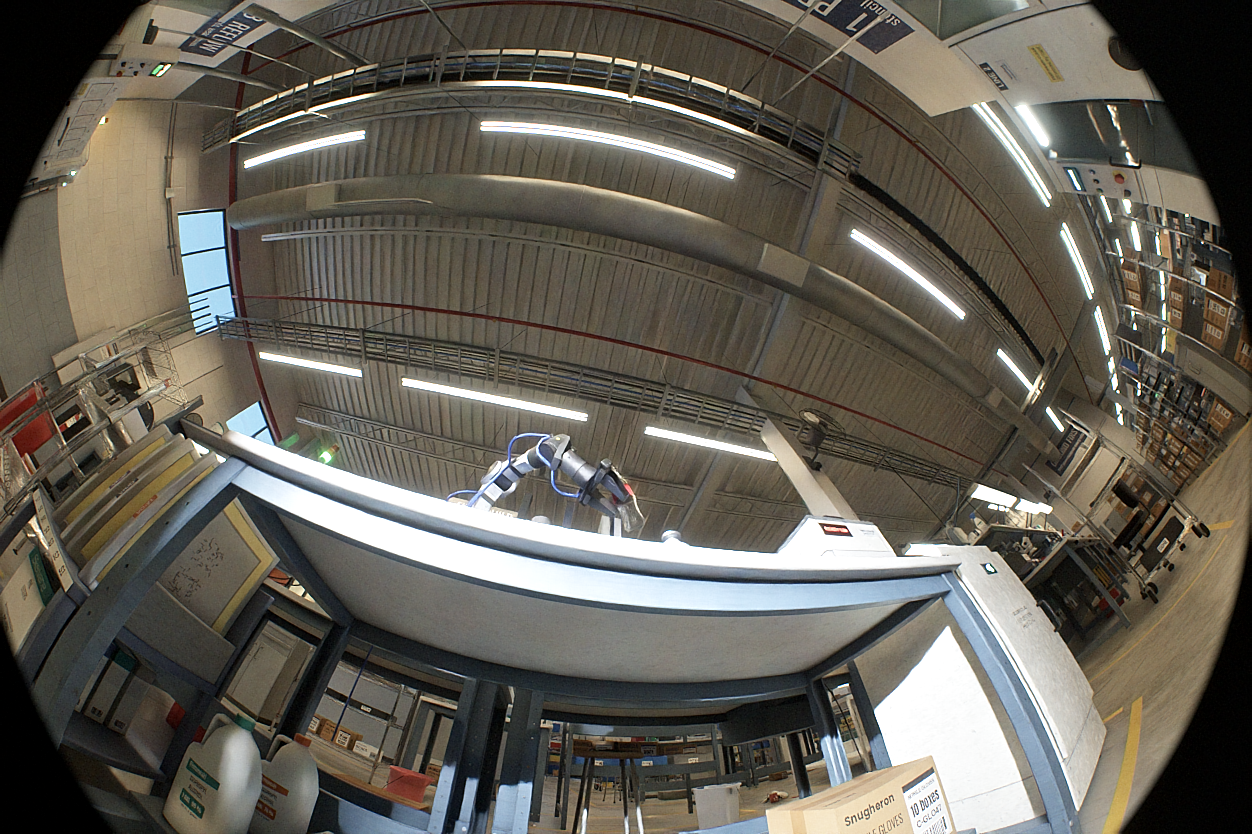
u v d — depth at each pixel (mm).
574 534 415
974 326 3304
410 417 4588
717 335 3863
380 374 4199
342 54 965
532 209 2063
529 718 770
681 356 3061
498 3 1115
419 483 5448
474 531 392
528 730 735
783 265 2162
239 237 2154
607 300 3647
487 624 572
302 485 368
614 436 4753
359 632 663
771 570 437
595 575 407
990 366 3648
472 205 2017
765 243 2167
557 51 1265
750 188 2815
